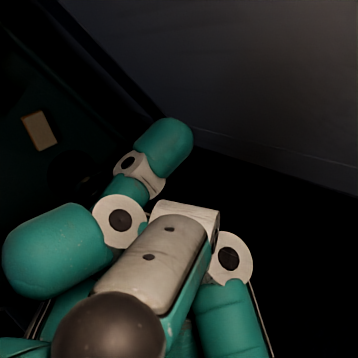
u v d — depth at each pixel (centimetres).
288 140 39.1
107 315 5.4
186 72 41.5
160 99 55.2
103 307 5.5
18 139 55.0
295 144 38.8
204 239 8.6
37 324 10.3
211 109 45.7
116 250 9.0
